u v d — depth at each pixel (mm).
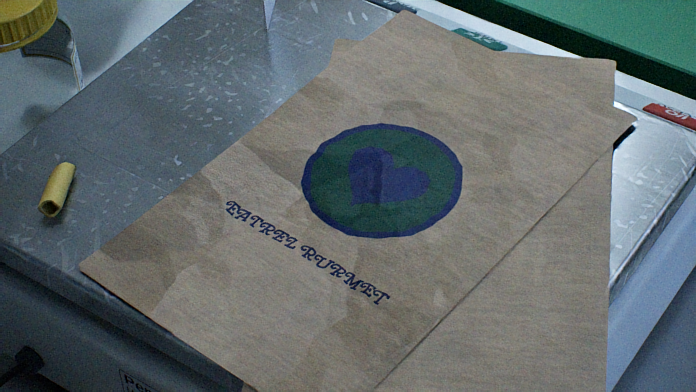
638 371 700
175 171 663
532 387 565
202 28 743
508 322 589
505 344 581
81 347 641
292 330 587
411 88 700
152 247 626
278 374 570
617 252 619
